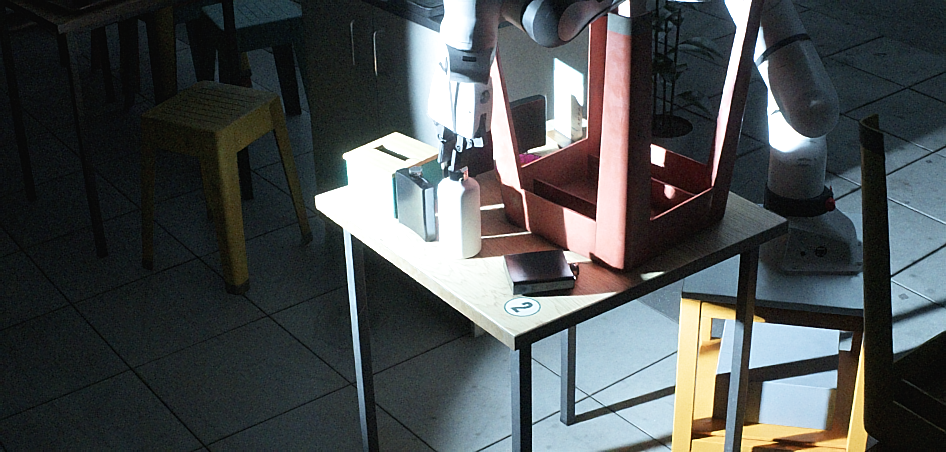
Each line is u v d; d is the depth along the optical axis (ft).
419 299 11.598
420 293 11.686
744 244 7.441
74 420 10.118
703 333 9.534
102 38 15.430
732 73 7.338
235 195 11.499
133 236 12.776
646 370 10.536
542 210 7.387
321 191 12.314
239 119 11.420
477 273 7.186
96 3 11.408
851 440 8.287
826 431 8.536
